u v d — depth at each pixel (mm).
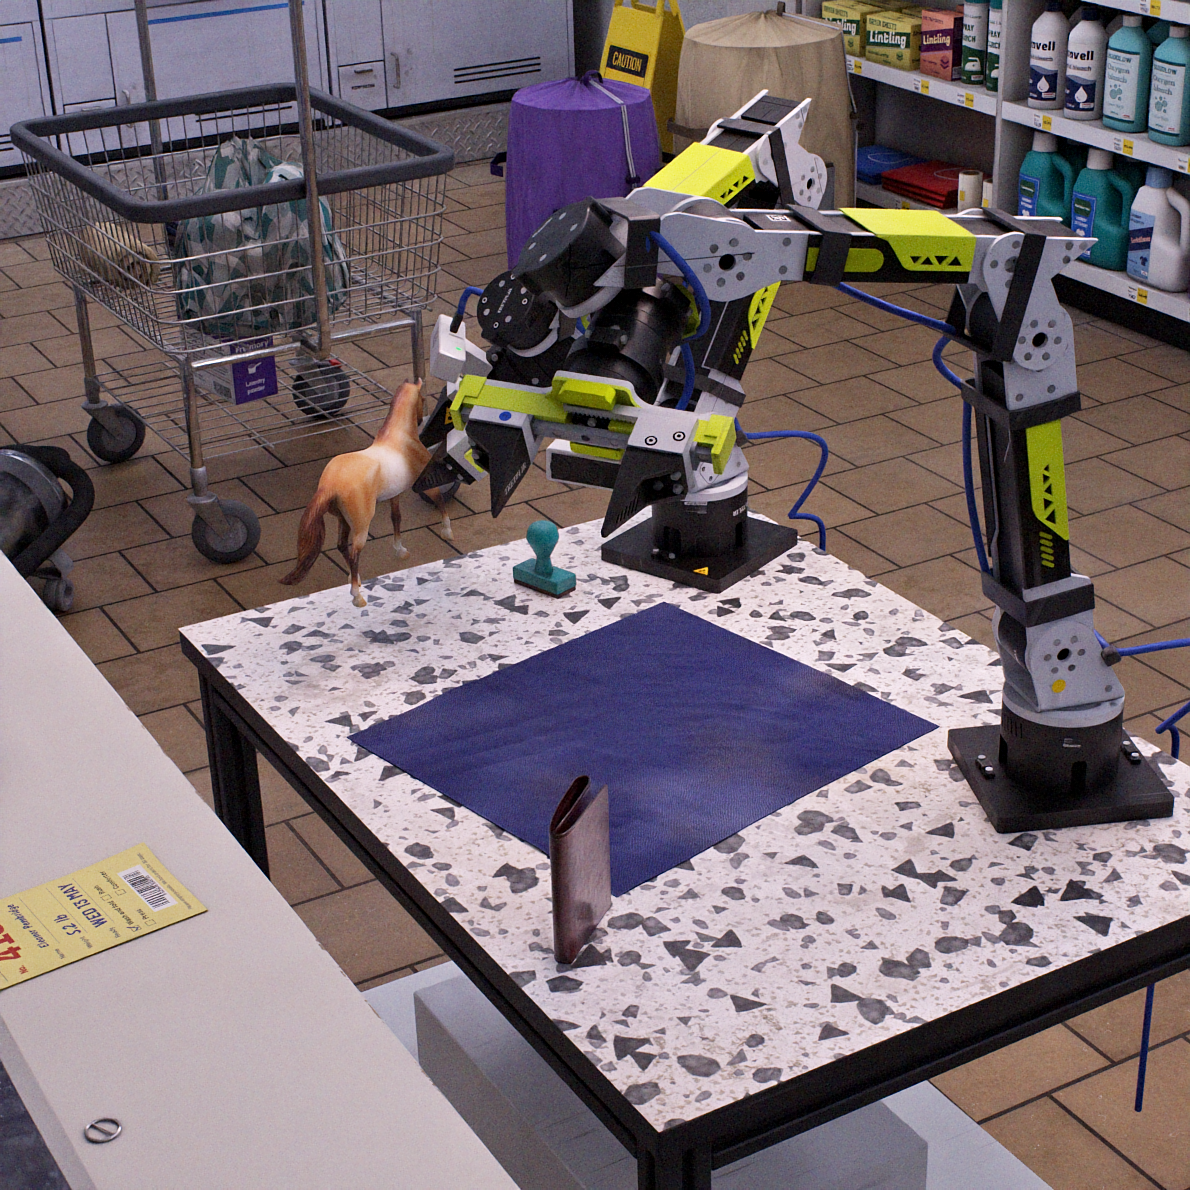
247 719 1924
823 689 1899
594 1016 1490
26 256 5545
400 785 1774
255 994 1190
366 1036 1154
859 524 3917
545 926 1588
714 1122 1403
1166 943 1580
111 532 3969
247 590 3733
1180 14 4394
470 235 5613
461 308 1935
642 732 1840
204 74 5808
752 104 2056
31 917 1261
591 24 6496
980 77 5064
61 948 1232
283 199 3566
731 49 5015
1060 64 4822
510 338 1880
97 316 5095
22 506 3538
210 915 1260
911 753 1800
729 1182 1810
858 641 1984
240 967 1213
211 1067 1134
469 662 1966
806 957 1546
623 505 1378
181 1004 1184
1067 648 1669
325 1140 1080
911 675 1922
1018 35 4889
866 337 4825
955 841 1677
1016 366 1549
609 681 1923
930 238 1481
